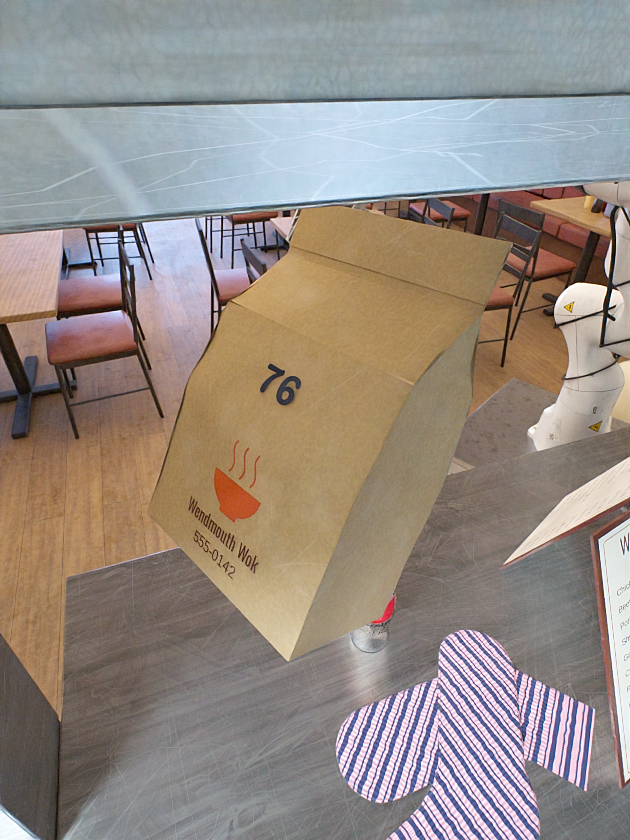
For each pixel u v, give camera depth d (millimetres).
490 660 626
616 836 496
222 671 617
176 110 169
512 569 742
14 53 150
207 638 650
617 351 980
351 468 325
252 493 375
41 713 523
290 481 352
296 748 552
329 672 618
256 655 634
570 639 657
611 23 207
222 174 186
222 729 566
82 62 157
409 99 193
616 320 951
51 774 515
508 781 528
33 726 494
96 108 161
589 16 202
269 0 164
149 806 509
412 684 609
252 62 172
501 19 192
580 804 516
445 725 565
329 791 521
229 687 602
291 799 516
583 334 1009
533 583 724
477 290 337
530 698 594
